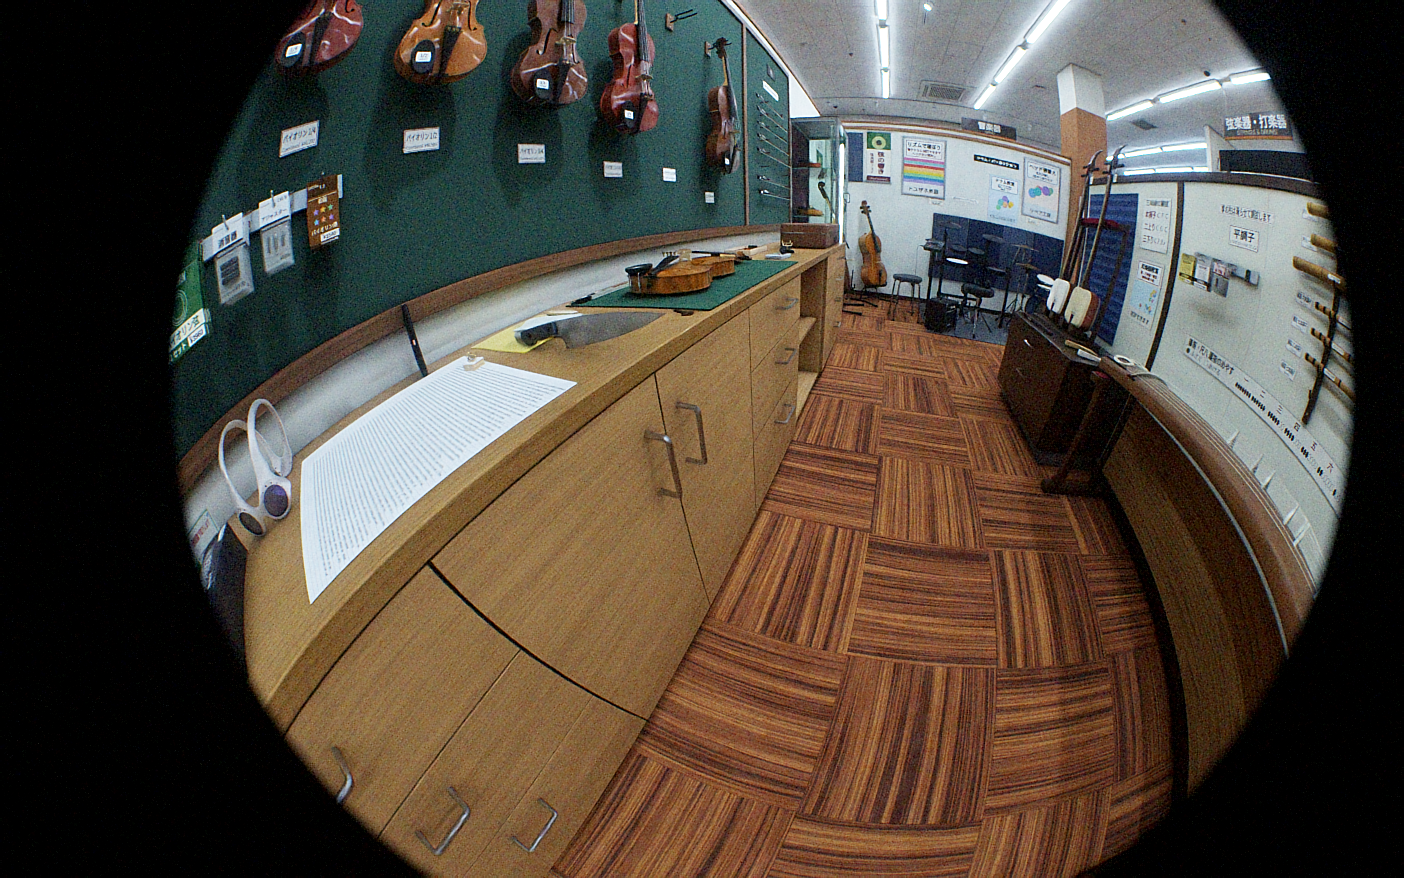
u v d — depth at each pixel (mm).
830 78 4174
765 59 1471
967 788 282
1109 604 572
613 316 393
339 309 230
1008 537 954
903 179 3409
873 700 567
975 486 1210
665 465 498
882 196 3607
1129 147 2617
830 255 1749
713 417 643
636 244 934
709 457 650
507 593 225
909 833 217
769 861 197
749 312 741
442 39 159
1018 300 3515
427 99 241
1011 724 396
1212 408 412
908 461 1390
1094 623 544
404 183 282
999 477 1237
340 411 256
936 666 617
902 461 1393
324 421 223
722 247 1543
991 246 3353
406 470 194
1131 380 676
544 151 547
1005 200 3033
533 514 265
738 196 1551
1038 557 845
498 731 159
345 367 263
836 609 823
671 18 698
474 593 190
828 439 1559
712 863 187
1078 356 1051
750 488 945
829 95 4993
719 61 1065
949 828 196
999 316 3400
